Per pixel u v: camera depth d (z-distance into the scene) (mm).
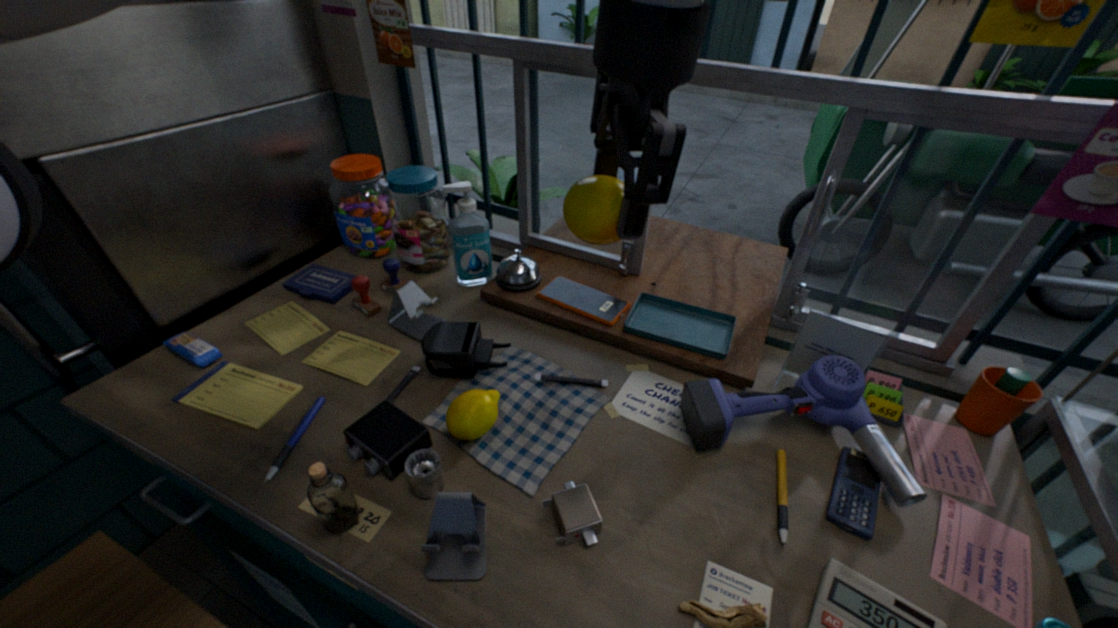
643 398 718
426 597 493
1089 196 487
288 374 731
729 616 472
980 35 459
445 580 507
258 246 893
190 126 742
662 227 1082
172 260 772
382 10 716
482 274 920
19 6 181
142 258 736
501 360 769
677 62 316
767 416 699
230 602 1314
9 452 1090
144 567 612
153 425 650
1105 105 527
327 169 977
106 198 679
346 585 575
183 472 598
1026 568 539
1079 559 1499
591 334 809
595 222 400
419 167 905
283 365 746
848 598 490
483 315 861
